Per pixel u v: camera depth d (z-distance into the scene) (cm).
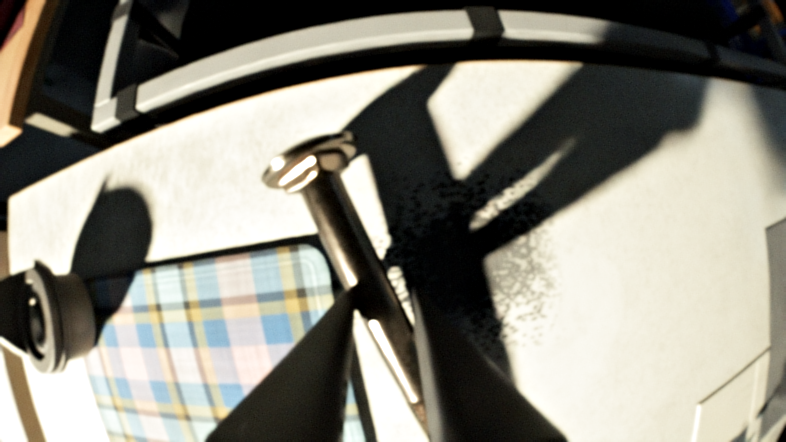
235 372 12.3
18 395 12.5
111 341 12.3
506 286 13.1
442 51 81.3
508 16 16.6
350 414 12.2
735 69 18.4
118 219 13.3
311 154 9.8
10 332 8.9
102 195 13.4
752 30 99.4
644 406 12.5
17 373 13.1
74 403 12.1
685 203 13.6
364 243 10.9
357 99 13.9
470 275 13.1
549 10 62.0
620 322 13.0
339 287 13.1
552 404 12.6
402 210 13.4
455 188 13.5
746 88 14.6
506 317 13.0
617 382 12.7
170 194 13.4
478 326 12.9
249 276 12.8
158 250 13.2
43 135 92.7
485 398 6.2
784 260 13.2
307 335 8.4
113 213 13.3
